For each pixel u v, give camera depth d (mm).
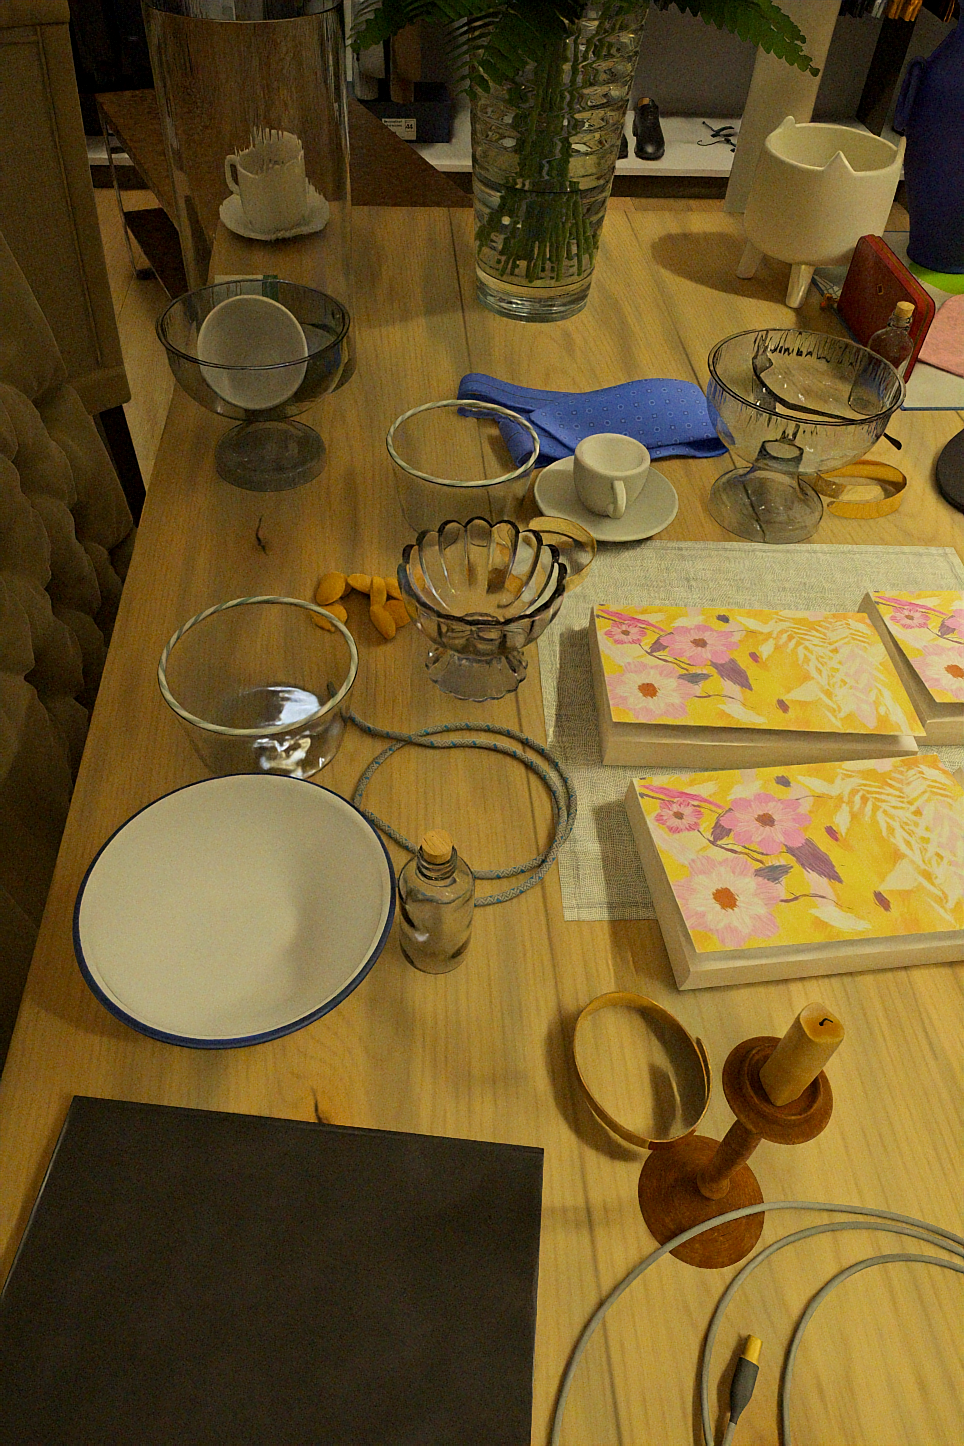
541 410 892
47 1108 484
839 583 780
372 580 712
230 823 562
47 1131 477
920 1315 441
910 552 810
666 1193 461
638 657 663
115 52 3019
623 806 623
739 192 1597
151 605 730
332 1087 497
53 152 1347
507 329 1038
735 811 584
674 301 1098
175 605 731
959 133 1038
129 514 1150
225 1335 415
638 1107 497
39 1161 468
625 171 3220
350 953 530
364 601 743
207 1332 416
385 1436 395
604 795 628
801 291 1086
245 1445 391
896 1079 513
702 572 782
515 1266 438
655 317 1071
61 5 1210
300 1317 421
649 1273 447
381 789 625
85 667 967
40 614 872
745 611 708
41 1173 464
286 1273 432
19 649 813
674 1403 415
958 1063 520
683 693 635
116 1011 454
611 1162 479
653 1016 530
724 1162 419
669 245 1198
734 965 520
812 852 560
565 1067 509
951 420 954
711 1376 422
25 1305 419
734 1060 374
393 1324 421
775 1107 360
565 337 1032
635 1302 439
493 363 989
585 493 794
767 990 543
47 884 857
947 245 1145
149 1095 491
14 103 1272
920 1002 542
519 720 669
